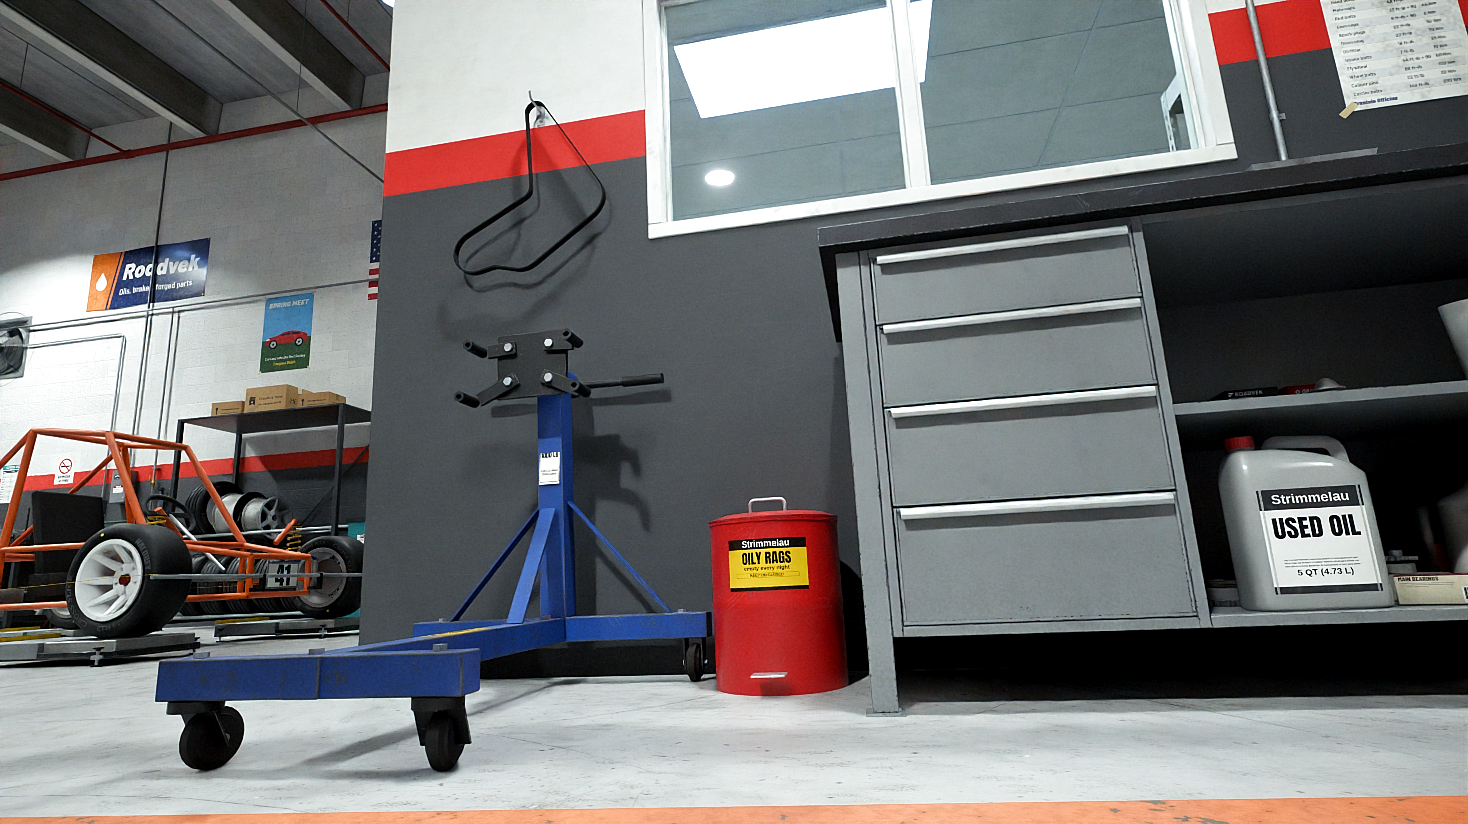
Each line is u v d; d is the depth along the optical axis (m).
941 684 1.569
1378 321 1.703
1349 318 1.716
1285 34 1.944
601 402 2.125
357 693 1.024
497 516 2.121
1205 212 1.316
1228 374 1.744
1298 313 1.739
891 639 1.281
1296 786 0.784
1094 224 1.351
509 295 2.254
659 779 0.929
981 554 1.280
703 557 1.980
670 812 0.224
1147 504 1.224
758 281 2.102
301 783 0.994
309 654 1.066
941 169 4.621
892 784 0.860
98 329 8.297
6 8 6.459
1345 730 1.013
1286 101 1.910
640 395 2.106
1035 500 1.279
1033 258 1.361
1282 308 1.748
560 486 1.906
